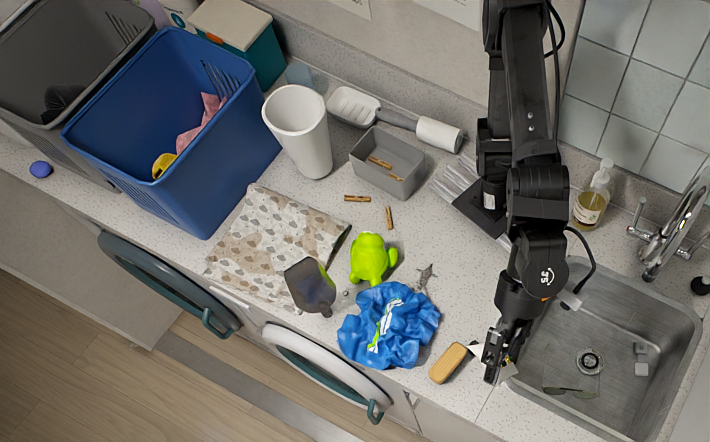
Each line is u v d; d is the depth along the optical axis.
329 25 1.026
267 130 1.001
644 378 1.101
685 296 0.976
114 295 1.644
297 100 0.952
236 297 0.987
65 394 1.848
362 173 1.027
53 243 1.396
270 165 1.057
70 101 0.937
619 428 1.067
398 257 0.995
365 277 0.946
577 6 0.746
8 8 1.067
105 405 1.837
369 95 1.116
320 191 1.040
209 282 0.992
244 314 1.397
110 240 1.277
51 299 1.960
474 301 0.968
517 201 0.532
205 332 1.927
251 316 1.352
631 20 0.718
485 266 0.991
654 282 0.985
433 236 1.010
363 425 1.825
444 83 1.001
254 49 1.032
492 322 0.955
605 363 1.111
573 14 0.759
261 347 1.875
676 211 0.854
